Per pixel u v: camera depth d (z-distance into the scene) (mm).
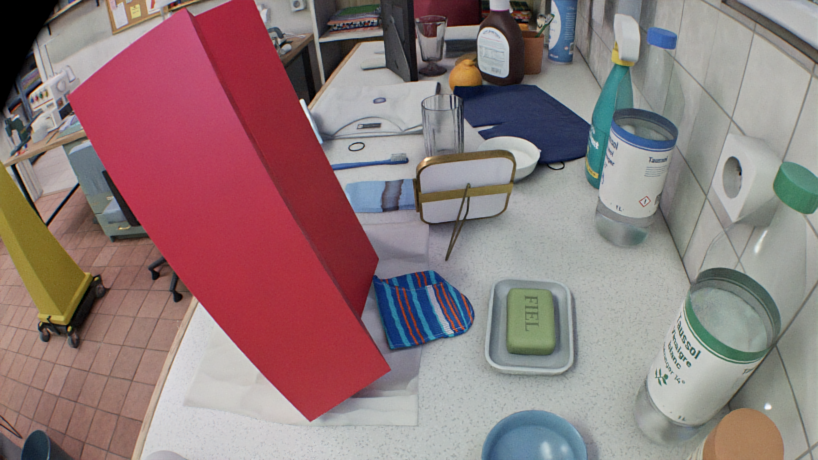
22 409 1219
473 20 1299
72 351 1478
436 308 508
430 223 609
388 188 659
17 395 1262
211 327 493
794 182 206
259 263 301
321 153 443
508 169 524
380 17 1642
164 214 245
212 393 431
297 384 369
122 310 1656
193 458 378
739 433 261
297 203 391
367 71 1025
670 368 338
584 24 1054
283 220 296
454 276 550
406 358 470
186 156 236
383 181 671
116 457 1181
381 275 550
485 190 549
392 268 558
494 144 700
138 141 212
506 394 443
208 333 487
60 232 2108
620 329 495
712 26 412
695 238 526
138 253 1920
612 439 406
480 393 444
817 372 278
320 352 367
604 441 405
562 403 435
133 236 1996
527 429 398
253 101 332
